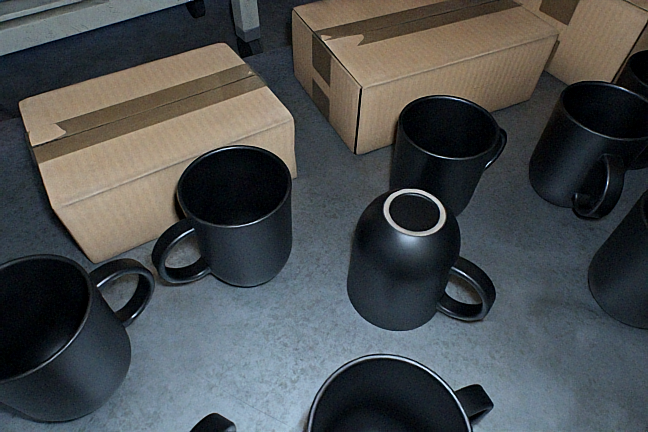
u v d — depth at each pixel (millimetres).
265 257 346
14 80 921
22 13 661
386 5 536
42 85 911
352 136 489
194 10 1064
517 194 472
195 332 370
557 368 354
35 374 243
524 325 377
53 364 247
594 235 439
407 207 319
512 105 569
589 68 561
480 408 251
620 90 414
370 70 449
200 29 1061
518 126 543
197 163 345
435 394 249
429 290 327
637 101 407
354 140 488
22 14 662
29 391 253
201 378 346
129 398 336
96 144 389
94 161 376
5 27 651
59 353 247
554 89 592
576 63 573
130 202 381
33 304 314
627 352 363
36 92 896
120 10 723
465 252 424
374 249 313
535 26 508
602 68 547
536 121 549
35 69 947
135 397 336
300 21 519
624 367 355
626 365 356
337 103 497
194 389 340
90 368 277
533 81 548
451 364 355
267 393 339
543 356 360
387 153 510
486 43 484
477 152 409
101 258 407
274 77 603
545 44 507
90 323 264
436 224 309
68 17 685
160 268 329
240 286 398
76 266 282
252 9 862
